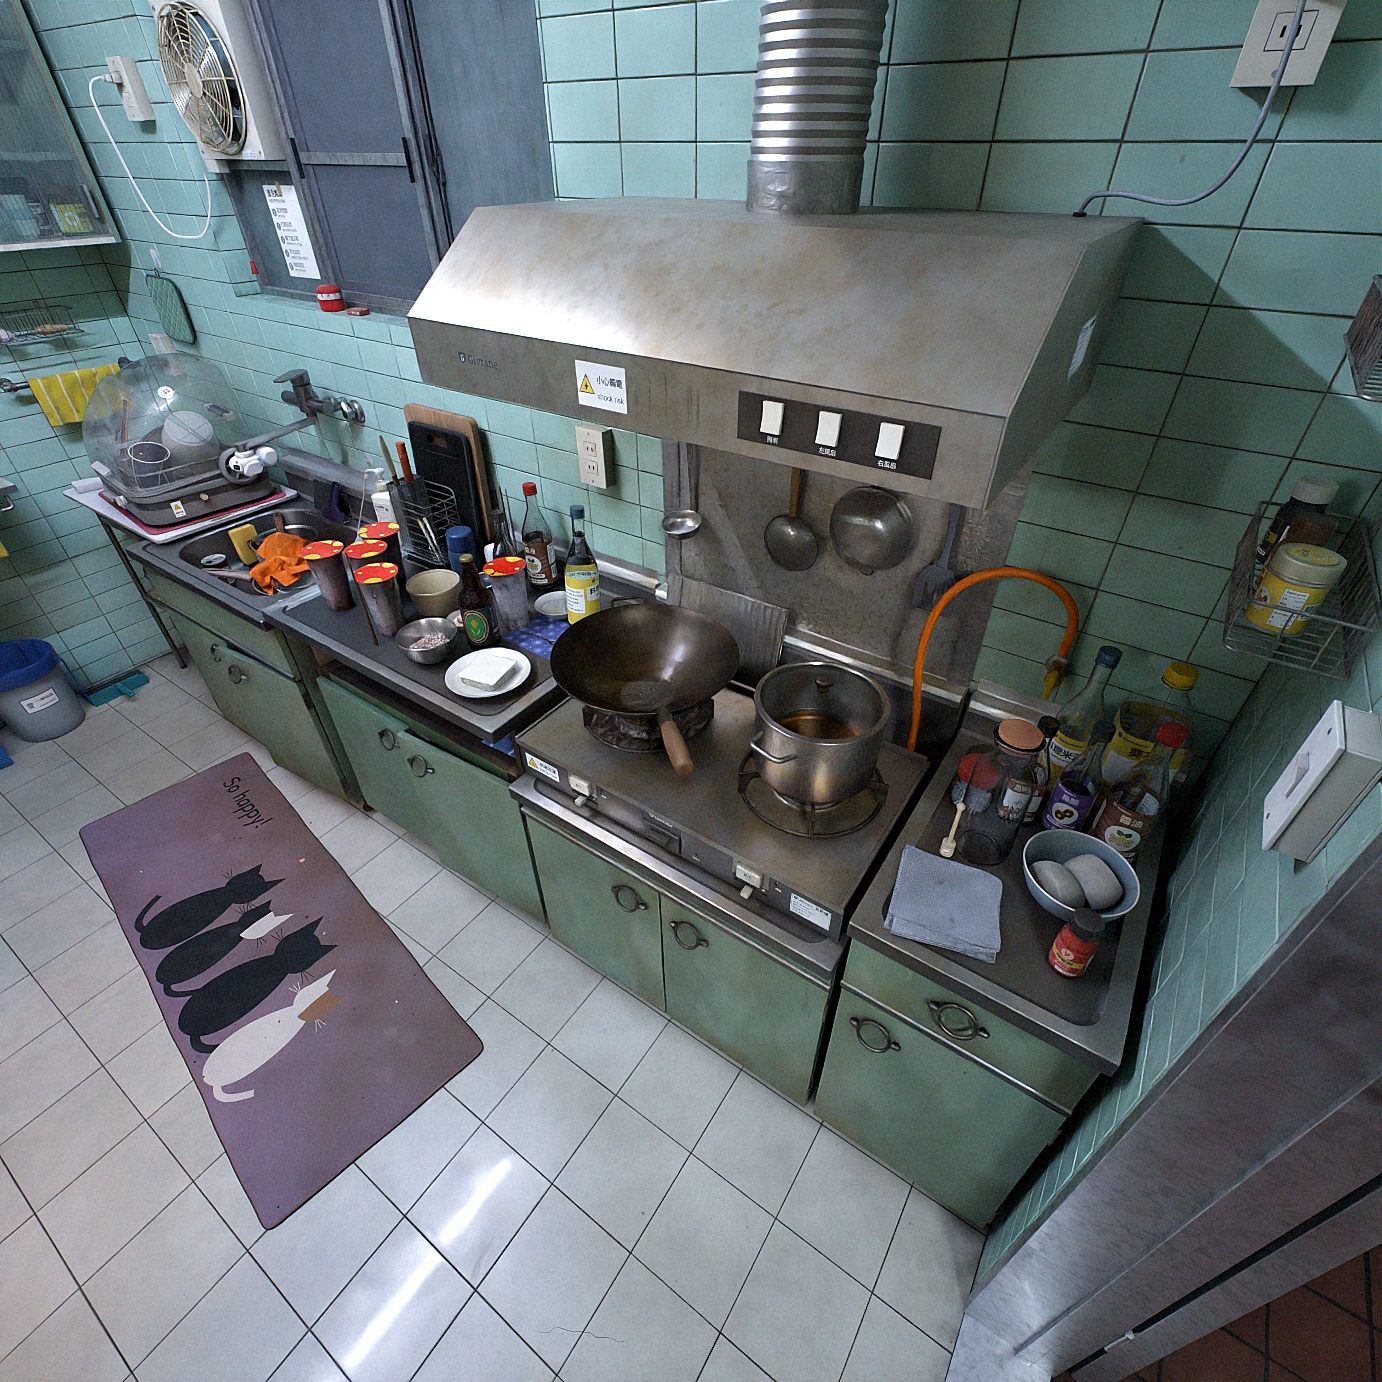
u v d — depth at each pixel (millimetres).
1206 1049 671
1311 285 810
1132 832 1033
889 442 663
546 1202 1419
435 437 1779
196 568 1947
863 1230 1383
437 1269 1334
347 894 1995
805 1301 1298
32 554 2475
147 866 2071
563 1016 1722
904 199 992
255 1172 1456
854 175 885
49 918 1938
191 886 2017
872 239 717
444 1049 1655
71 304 2338
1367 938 532
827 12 773
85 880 2038
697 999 1489
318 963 1828
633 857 1283
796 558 1402
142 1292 1307
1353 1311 1288
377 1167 1467
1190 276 865
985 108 893
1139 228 852
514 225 937
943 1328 1268
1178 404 936
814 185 870
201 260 2042
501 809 1596
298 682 1865
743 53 1011
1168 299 887
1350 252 781
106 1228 1384
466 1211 1407
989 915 1009
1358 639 721
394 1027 1696
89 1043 1669
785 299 731
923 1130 1243
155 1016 1721
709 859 1216
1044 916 1029
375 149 1585
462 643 1591
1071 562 1114
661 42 1064
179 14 1646
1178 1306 944
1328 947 553
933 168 954
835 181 873
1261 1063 644
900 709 1406
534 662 1533
